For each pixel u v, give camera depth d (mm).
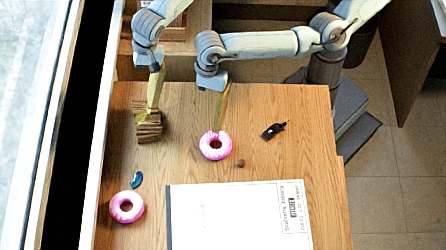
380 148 2946
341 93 2826
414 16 2760
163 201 1775
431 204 2777
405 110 2902
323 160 1872
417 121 3046
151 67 1595
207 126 1929
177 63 2102
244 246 1699
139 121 1862
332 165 1863
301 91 2021
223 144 1856
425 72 2641
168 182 1811
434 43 2499
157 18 1574
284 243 1708
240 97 1998
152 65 1593
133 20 1579
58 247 1552
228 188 1802
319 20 1683
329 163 1867
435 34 2485
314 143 1907
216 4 3296
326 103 1996
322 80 2472
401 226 2709
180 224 1731
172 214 1747
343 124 2735
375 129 2855
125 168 1833
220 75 1644
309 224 1743
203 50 1551
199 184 1806
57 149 1722
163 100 1981
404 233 2689
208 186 1804
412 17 2790
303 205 1778
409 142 2972
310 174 1843
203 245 1696
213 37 1569
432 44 2523
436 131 3015
